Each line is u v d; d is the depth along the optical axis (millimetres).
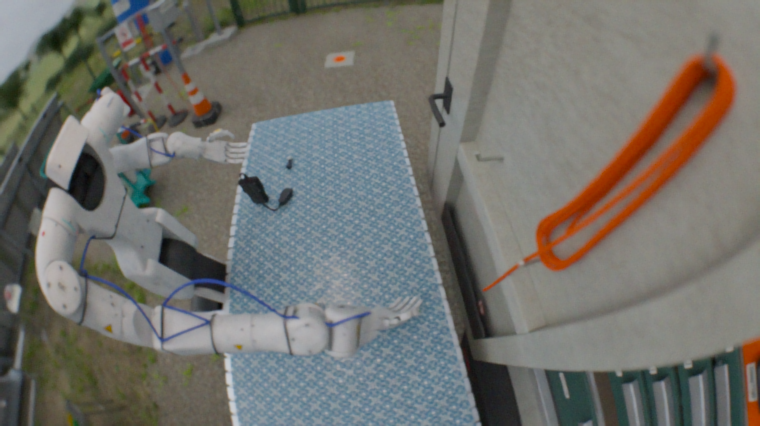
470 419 516
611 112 263
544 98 392
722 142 128
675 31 151
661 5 155
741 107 101
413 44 3202
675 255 186
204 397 921
